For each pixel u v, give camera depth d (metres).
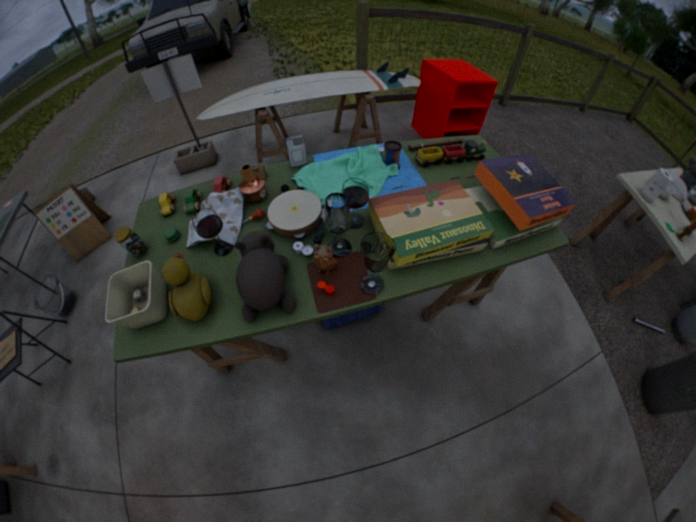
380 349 1.436
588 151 2.583
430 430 1.200
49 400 1.146
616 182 2.285
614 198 2.127
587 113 3.301
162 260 0.863
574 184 2.196
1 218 1.128
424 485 1.052
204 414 1.236
